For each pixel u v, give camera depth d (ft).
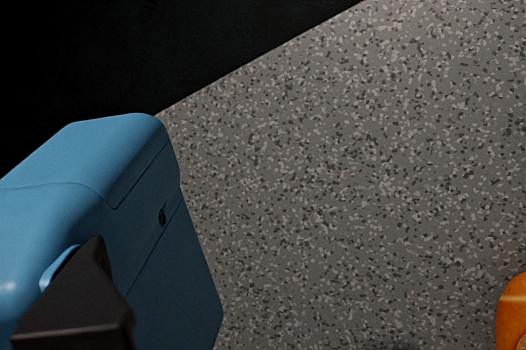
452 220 1.235
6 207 0.611
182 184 1.515
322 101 1.346
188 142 1.502
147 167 0.754
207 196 1.485
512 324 1.043
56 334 0.353
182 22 5.002
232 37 4.805
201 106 1.481
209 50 4.901
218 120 1.462
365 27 1.296
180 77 5.032
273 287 1.419
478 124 1.204
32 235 0.565
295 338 1.400
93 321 0.362
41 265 0.541
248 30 4.742
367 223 1.314
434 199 1.249
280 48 1.384
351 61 1.313
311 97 1.357
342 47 1.320
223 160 1.461
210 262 1.490
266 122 1.408
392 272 1.294
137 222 0.700
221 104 1.457
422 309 1.269
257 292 1.437
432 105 1.242
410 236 1.274
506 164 1.184
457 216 1.230
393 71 1.274
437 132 1.240
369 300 1.319
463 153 1.219
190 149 1.500
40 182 0.645
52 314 0.384
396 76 1.272
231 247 1.462
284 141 1.390
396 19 1.265
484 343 1.214
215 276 1.485
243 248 1.448
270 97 1.400
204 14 4.907
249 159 1.431
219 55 4.863
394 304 1.295
